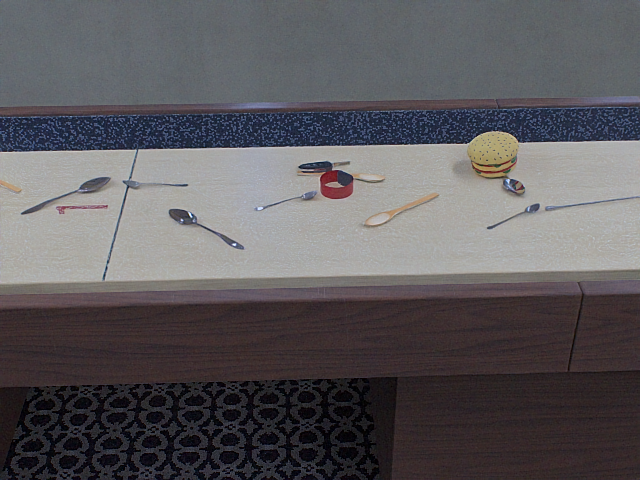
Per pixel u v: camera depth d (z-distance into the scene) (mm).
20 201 1919
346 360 1642
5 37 3394
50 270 1716
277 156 2082
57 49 3428
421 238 1807
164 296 1569
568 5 3414
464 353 1644
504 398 1835
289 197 1934
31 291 1695
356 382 2531
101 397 2481
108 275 1703
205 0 3347
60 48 3426
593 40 3496
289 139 2213
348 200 1925
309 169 1995
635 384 1828
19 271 1713
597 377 1813
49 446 2333
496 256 1756
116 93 3537
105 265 1729
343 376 1663
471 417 1861
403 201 1922
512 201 1922
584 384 1822
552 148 2116
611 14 3441
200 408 2447
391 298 1569
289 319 1583
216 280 1699
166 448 2329
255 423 2401
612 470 1968
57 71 3477
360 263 1736
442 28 3444
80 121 2163
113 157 2076
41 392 2496
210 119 2174
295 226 1842
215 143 2210
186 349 1612
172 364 1630
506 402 1841
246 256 1755
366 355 1637
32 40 3405
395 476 1950
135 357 1617
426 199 1913
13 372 1625
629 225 1847
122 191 1953
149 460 2295
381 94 3586
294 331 1599
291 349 1622
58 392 2496
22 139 2183
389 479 1986
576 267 1727
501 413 1858
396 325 1601
